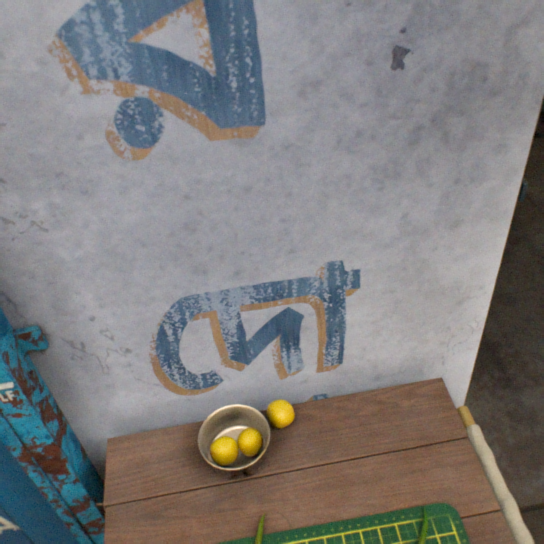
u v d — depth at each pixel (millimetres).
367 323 924
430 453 897
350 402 973
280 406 931
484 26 622
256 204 733
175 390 959
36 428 863
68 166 655
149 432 961
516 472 1628
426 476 871
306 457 908
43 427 864
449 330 971
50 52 568
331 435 932
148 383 938
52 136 628
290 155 692
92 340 851
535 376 1847
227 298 834
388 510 839
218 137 659
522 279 2150
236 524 842
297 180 718
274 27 588
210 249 770
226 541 822
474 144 724
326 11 585
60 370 883
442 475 870
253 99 635
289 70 621
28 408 829
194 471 905
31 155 639
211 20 572
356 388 1042
